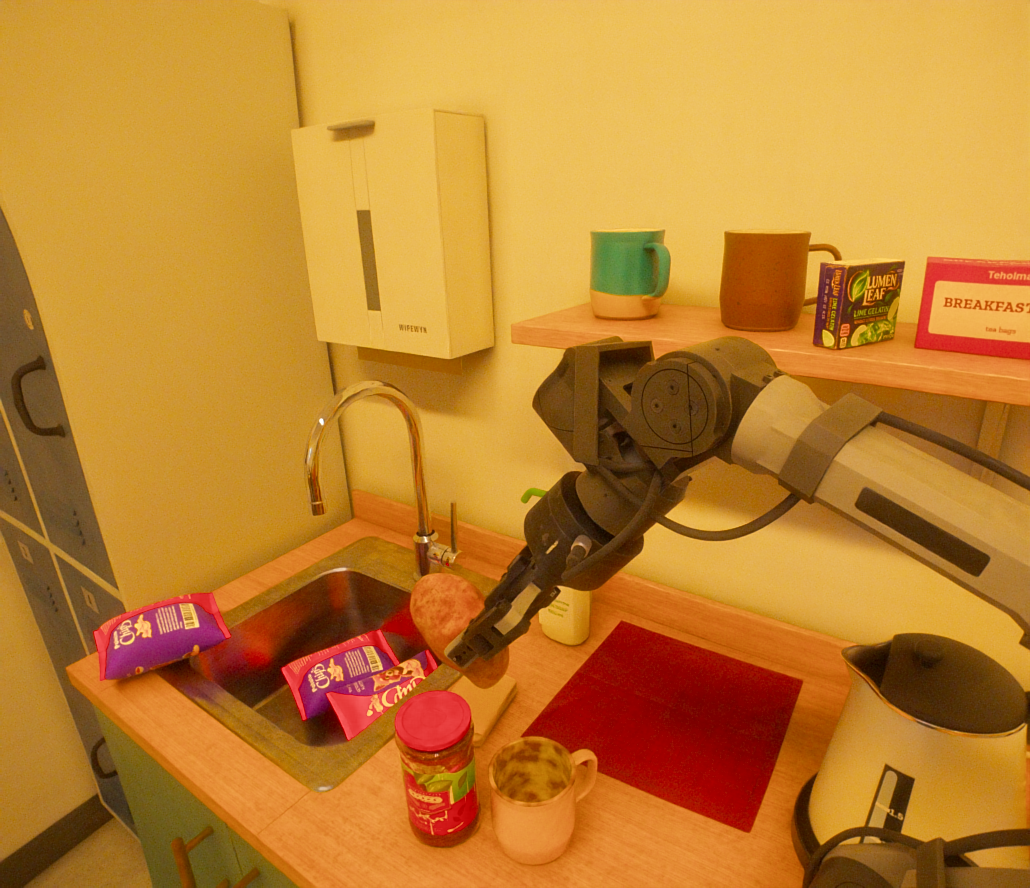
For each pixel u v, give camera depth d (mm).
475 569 1091
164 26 845
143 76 833
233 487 1073
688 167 742
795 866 579
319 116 1037
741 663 853
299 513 1198
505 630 426
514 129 850
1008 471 291
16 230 754
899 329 630
